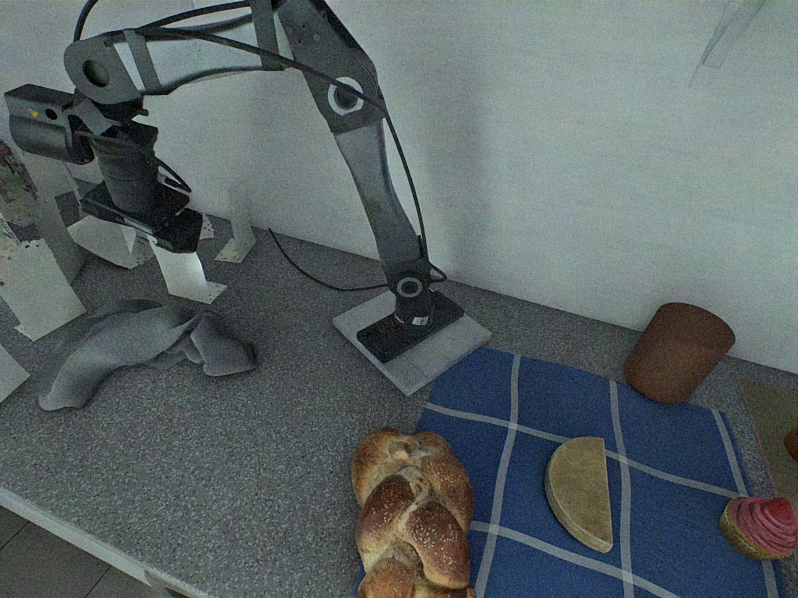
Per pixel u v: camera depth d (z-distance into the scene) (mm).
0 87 957
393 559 400
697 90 516
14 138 449
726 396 646
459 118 637
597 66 537
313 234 892
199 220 586
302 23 376
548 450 556
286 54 403
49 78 886
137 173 490
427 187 728
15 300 602
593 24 512
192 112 808
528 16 530
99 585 1162
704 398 641
